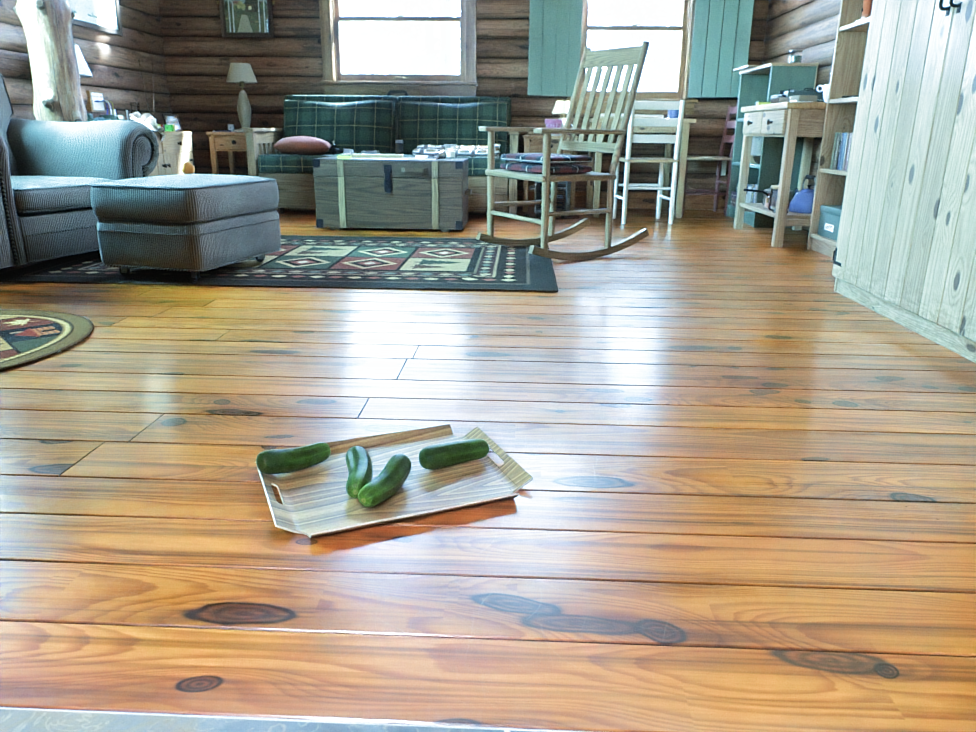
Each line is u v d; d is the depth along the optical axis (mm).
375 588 1063
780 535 1215
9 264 3070
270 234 3518
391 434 1555
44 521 1233
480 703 851
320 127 6036
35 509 1271
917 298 2428
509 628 980
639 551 1164
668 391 1888
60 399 1785
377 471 1418
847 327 2537
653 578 1094
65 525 1221
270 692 864
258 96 6357
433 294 2976
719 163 6164
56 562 1123
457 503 1300
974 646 956
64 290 2974
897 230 2568
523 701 855
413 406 1765
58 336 2296
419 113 6026
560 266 3629
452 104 6043
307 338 2330
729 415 1731
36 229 3187
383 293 2984
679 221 5543
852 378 2005
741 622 998
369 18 6160
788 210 4587
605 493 1350
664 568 1119
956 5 2226
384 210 4766
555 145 5904
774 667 914
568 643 953
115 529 1211
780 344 2322
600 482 1392
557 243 4378
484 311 2705
